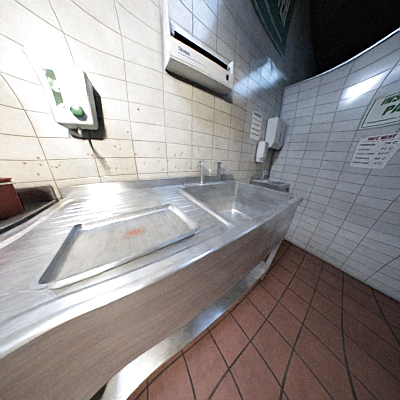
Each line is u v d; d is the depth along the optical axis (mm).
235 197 1085
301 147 1167
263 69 891
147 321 198
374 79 657
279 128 1143
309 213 1214
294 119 1156
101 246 221
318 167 1067
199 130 770
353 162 817
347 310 666
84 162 488
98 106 444
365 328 586
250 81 859
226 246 253
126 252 213
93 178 531
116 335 164
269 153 1415
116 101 474
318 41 1203
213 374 451
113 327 154
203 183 869
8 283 137
